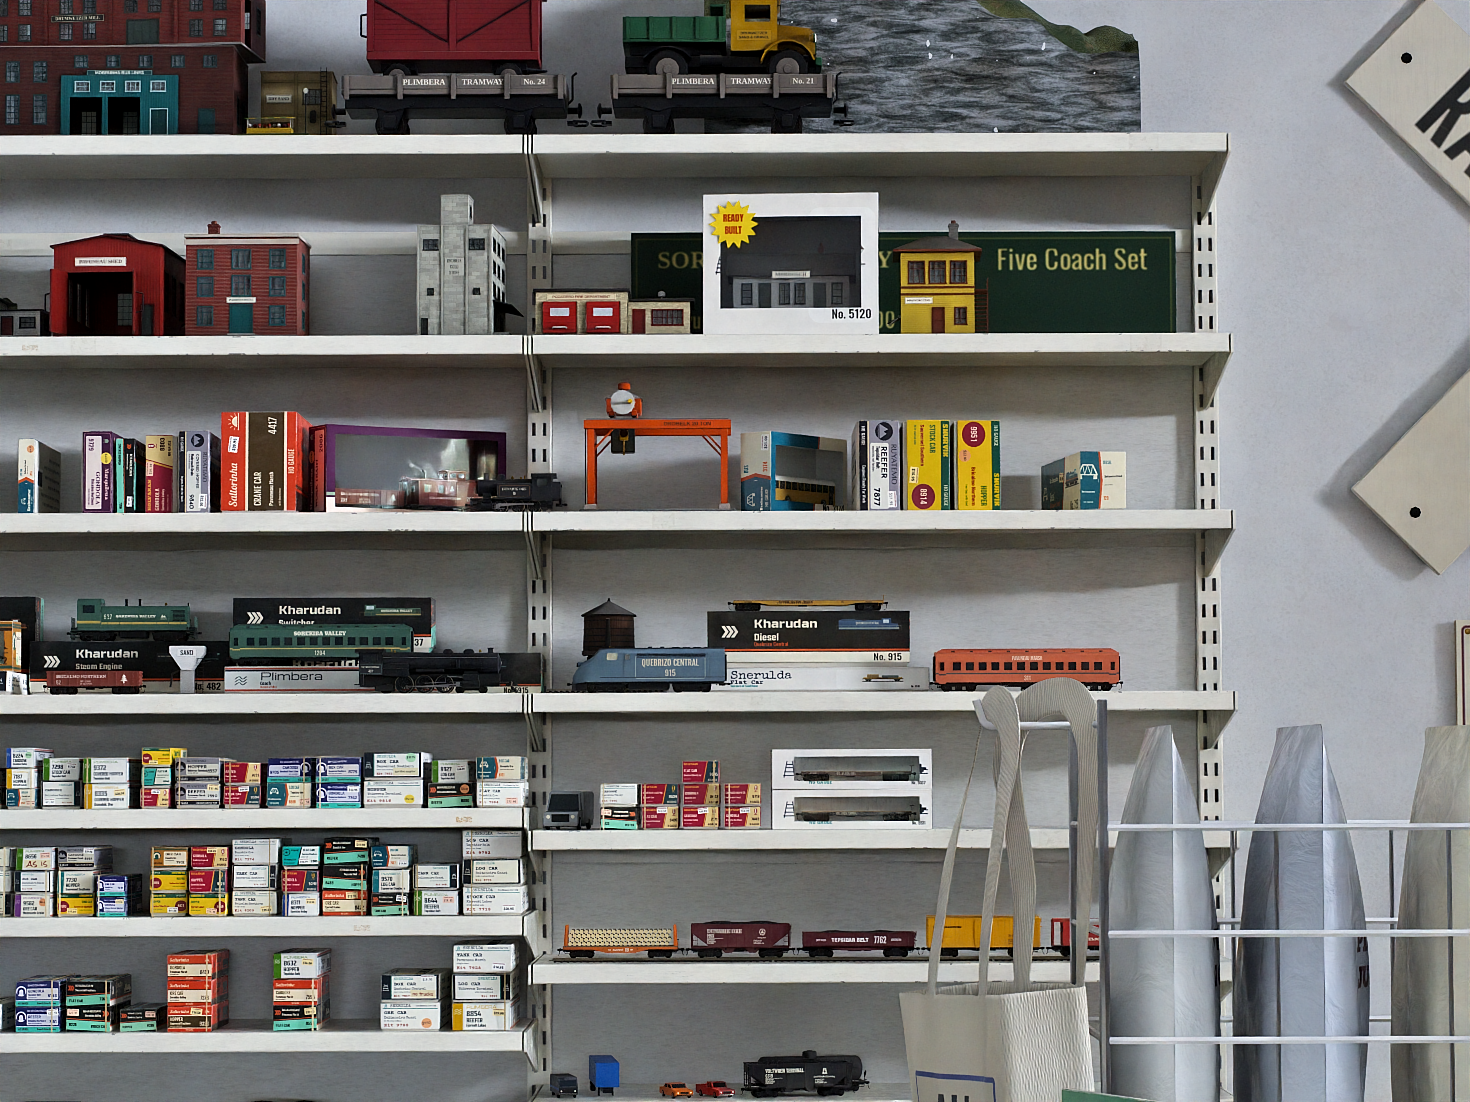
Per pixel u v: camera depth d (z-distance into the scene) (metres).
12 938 4.458
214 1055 4.449
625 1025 4.452
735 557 4.489
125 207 4.517
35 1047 4.187
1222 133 4.256
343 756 4.263
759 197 4.281
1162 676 4.480
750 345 4.240
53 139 4.254
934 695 4.214
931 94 4.392
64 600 4.484
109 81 4.323
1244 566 4.490
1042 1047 2.395
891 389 4.502
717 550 4.489
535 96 4.289
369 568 4.487
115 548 4.489
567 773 4.471
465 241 4.272
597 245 4.507
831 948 4.252
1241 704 4.479
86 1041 4.188
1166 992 2.455
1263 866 2.531
